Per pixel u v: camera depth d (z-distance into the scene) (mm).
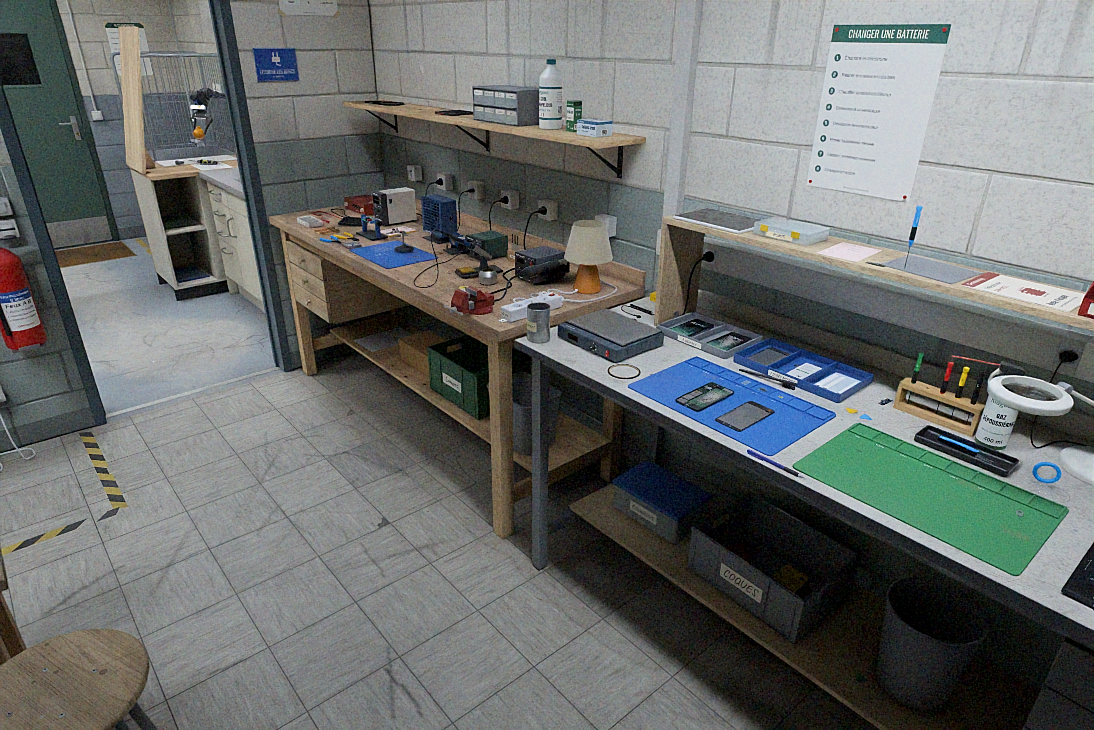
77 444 3234
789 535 2249
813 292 2022
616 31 2379
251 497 2875
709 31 2107
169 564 2509
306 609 2318
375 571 2485
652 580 2455
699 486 2687
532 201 2982
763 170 2098
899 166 1794
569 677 2081
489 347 2328
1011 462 1531
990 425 1561
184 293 4983
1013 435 1646
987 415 1564
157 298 5016
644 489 2431
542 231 2989
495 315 2325
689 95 2197
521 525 2724
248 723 1934
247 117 3353
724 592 2136
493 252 2888
